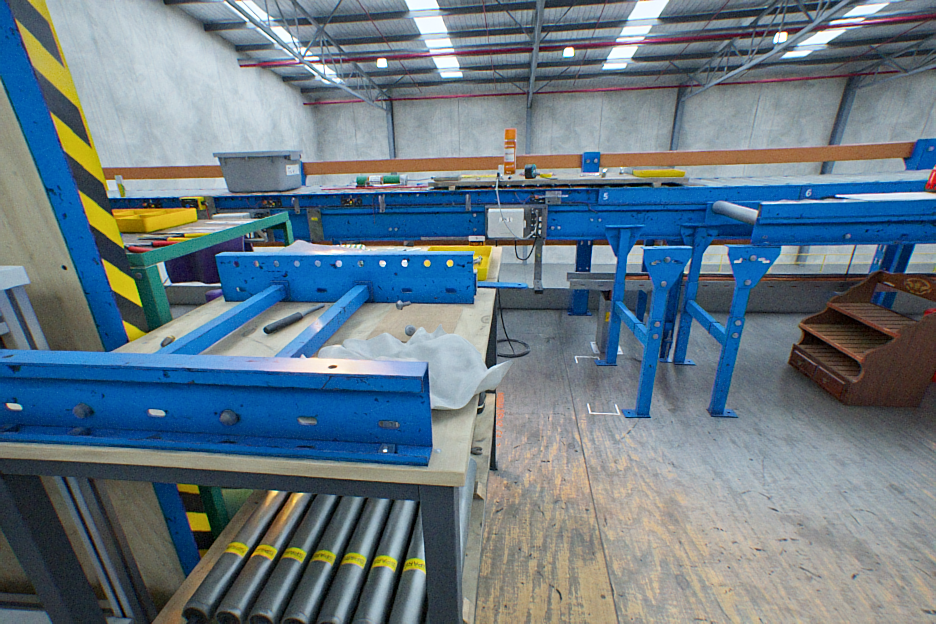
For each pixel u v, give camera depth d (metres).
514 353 2.476
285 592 0.778
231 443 0.474
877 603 1.117
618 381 2.170
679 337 2.270
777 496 1.445
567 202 2.164
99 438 0.473
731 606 1.110
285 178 2.446
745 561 1.226
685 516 1.378
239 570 0.835
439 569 0.495
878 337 2.028
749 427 1.794
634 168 2.499
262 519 0.927
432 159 2.823
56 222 0.688
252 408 0.467
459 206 2.211
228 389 0.461
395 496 0.466
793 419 1.837
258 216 2.296
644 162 2.683
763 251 1.611
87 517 0.756
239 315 0.752
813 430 1.765
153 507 0.903
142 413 0.488
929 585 1.161
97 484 0.762
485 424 1.327
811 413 1.873
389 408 0.445
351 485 0.467
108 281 0.717
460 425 0.496
